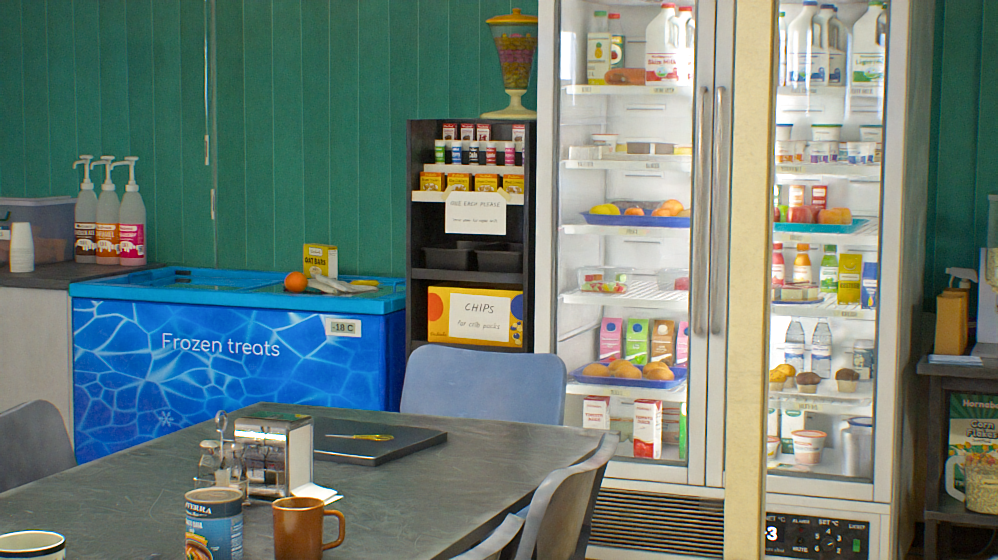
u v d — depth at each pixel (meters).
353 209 5.961
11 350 5.718
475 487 3.086
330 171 5.948
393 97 5.837
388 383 5.236
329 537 2.728
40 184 6.408
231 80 6.072
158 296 5.440
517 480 3.145
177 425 5.471
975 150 5.198
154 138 6.191
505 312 5.104
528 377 4.167
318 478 3.147
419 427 3.640
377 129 5.893
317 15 5.927
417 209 5.193
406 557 2.614
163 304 5.444
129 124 6.217
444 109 5.802
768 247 3.803
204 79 6.118
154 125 6.185
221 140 6.097
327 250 5.672
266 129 6.052
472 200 5.075
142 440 5.524
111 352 5.531
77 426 5.608
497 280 5.075
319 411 3.815
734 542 3.877
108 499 2.973
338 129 5.933
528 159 4.994
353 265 5.983
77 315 5.563
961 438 4.994
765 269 3.800
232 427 3.623
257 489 2.975
